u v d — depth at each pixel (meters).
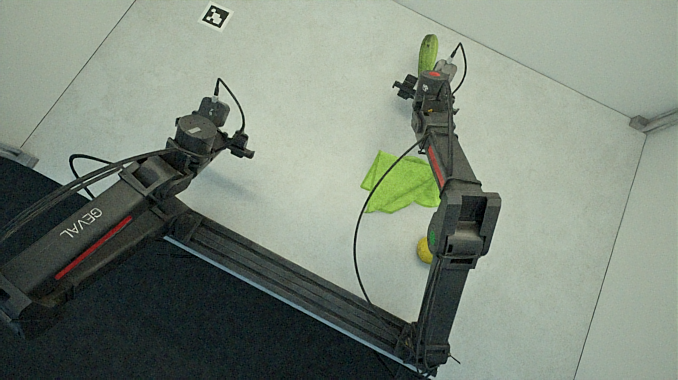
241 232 0.861
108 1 0.897
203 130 0.586
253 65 0.959
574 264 0.909
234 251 0.812
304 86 0.958
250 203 0.878
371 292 0.854
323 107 0.949
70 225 0.493
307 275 0.812
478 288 0.876
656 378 0.678
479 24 0.972
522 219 0.924
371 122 0.950
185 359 1.618
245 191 0.883
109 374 1.581
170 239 0.844
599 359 0.810
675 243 0.773
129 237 0.614
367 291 0.854
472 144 0.960
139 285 1.671
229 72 0.949
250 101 0.936
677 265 0.745
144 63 0.936
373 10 1.027
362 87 0.971
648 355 0.712
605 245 0.927
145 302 1.657
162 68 0.937
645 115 0.985
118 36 0.947
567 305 0.885
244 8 0.995
